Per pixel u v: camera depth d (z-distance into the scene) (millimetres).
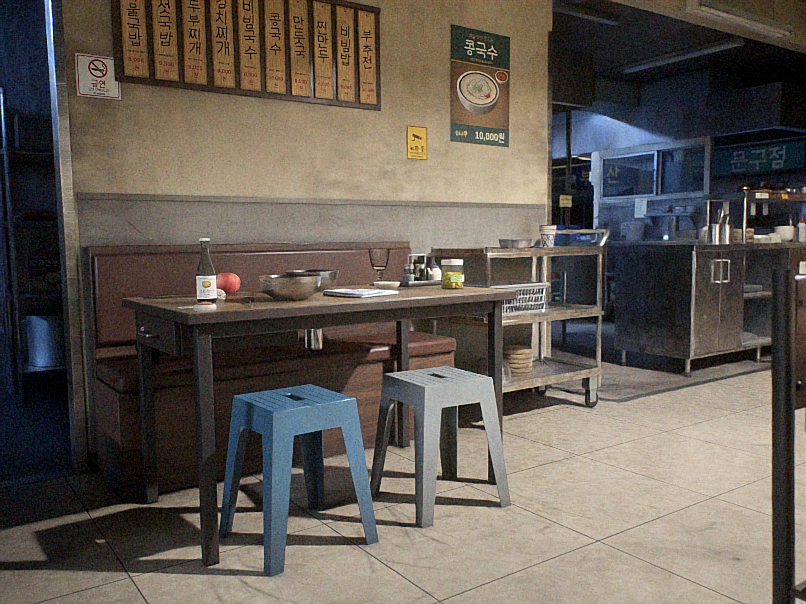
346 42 3307
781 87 6440
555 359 4011
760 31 5246
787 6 5508
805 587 938
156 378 2496
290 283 2148
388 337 3311
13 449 3141
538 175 4100
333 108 3309
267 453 1950
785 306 929
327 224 3328
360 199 3426
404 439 3076
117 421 2475
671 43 6287
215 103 2988
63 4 2637
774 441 953
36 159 4163
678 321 4545
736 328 4757
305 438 2326
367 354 2995
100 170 2748
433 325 3614
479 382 2344
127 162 2802
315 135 3265
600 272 3688
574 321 7640
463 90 3739
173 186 2911
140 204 2838
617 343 4952
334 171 3334
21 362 3924
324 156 3298
